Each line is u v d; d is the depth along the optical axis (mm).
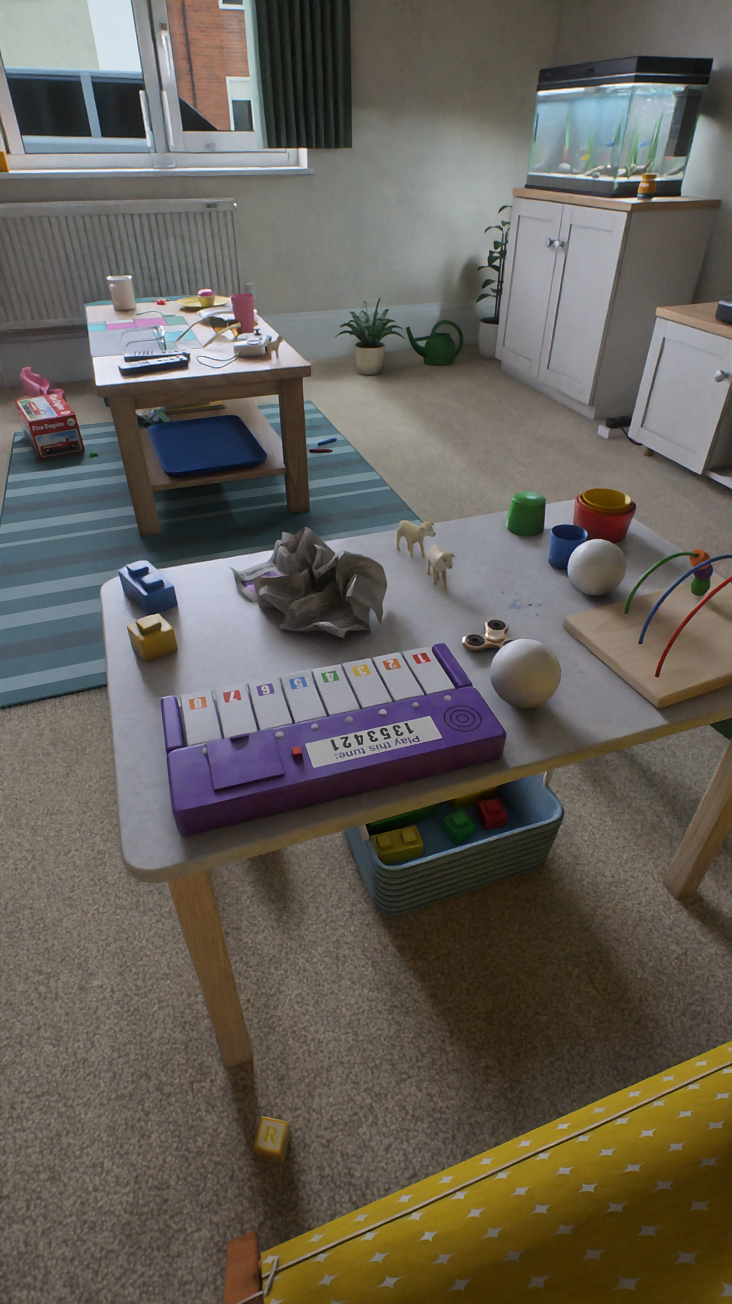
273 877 1047
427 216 3262
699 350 2044
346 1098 807
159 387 1683
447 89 2987
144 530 1910
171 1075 827
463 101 3034
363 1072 829
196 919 628
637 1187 542
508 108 3110
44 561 1809
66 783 1198
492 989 910
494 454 2430
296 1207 725
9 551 1852
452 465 2349
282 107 2734
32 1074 828
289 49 2636
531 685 635
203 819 546
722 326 1942
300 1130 781
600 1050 849
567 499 2130
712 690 700
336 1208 724
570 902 1013
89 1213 721
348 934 972
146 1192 735
